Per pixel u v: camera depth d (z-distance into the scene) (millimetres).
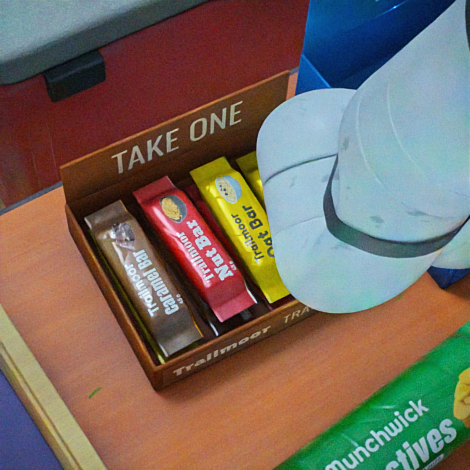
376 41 914
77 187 810
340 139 459
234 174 838
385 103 420
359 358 819
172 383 801
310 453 721
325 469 710
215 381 806
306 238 505
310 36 845
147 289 789
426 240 475
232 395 801
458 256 566
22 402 775
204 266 798
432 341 828
